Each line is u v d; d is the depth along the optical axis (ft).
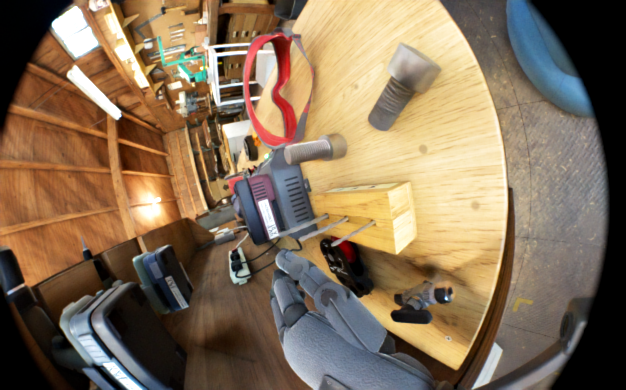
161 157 11.841
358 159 0.549
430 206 0.365
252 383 0.493
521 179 1.160
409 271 0.479
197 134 12.552
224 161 14.104
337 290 0.327
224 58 5.990
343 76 0.454
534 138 0.809
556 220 0.662
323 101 0.588
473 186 0.250
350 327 0.260
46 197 1.816
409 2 0.164
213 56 3.462
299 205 0.948
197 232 3.320
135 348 0.223
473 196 0.255
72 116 2.772
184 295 0.800
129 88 5.272
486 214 0.233
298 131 0.665
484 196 0.231
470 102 0.195
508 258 0.589
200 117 12.785
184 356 0.403
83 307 0.192
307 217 0.968
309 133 0.755
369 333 0.244
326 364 0.228
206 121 12.678
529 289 1.033
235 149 8.825
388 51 0.290
